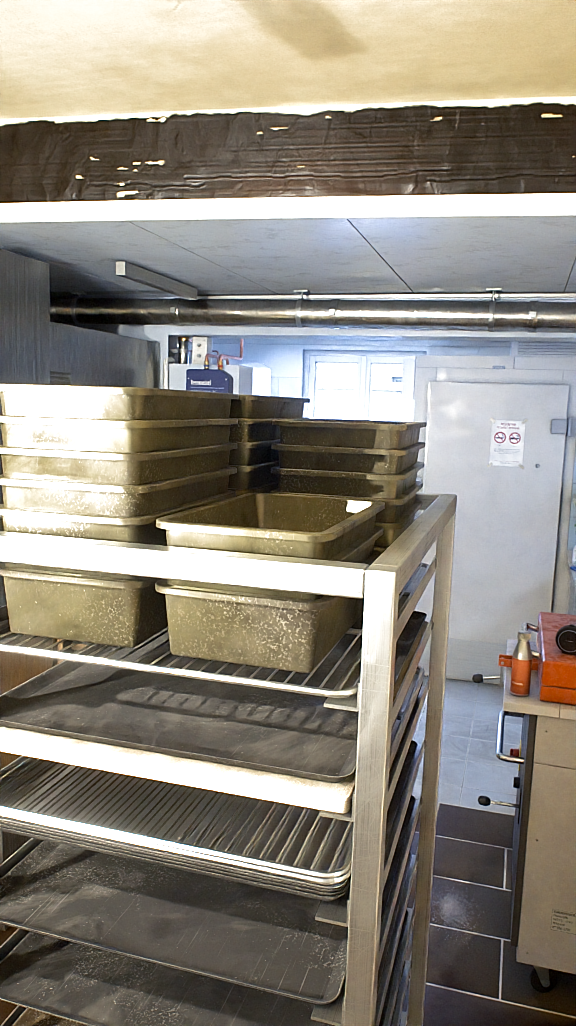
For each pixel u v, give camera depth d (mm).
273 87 1903
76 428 729
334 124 2012
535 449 4998
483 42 1630
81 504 739
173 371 3796
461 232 2176
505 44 1635
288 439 966
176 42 1680
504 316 3105
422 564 1213
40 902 832
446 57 1706
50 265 2939
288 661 697
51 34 1657
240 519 895
